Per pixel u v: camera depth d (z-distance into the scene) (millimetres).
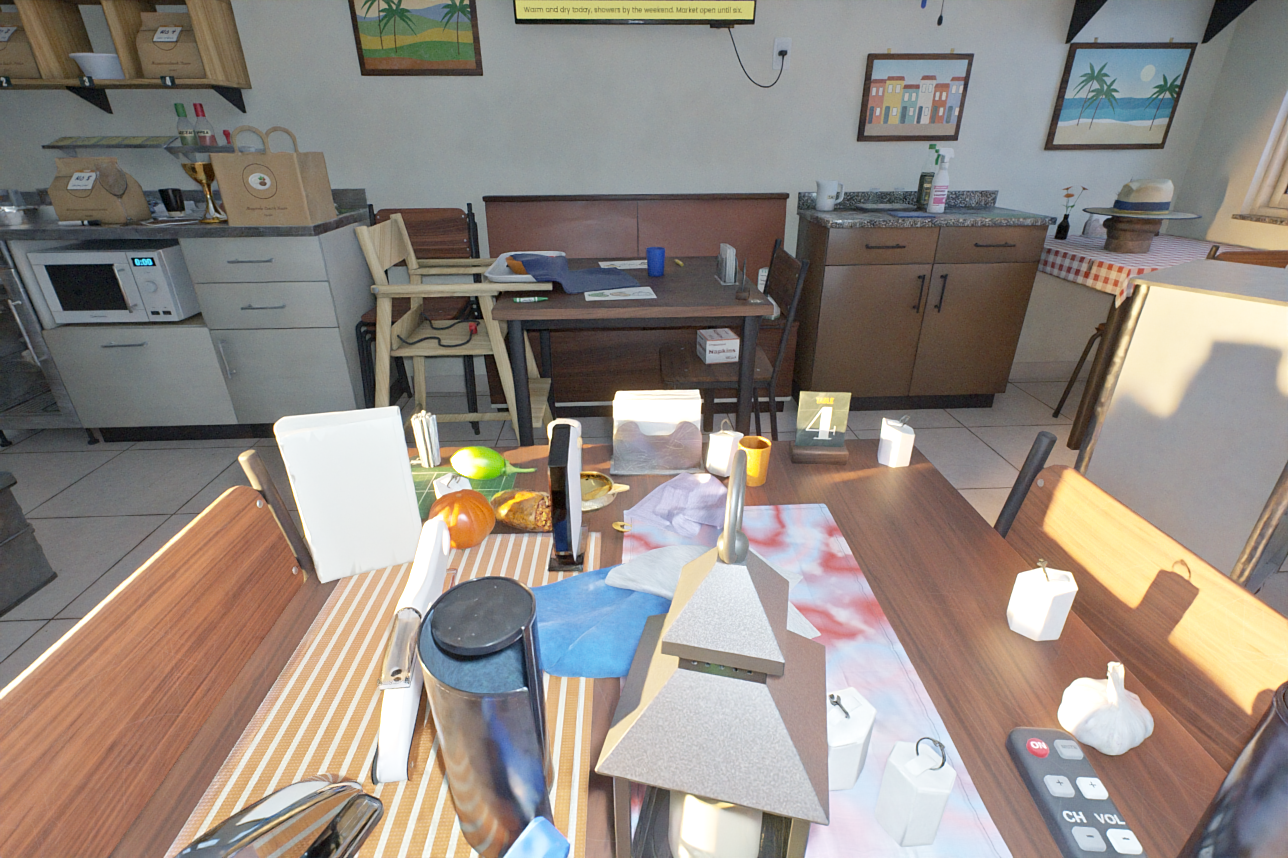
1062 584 566
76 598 1757
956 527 752
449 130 2664
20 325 2330
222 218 2320
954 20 2584
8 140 2597
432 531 615
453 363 3114
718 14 2460
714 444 850
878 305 2632
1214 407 1391
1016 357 3257
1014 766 467
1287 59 2449
